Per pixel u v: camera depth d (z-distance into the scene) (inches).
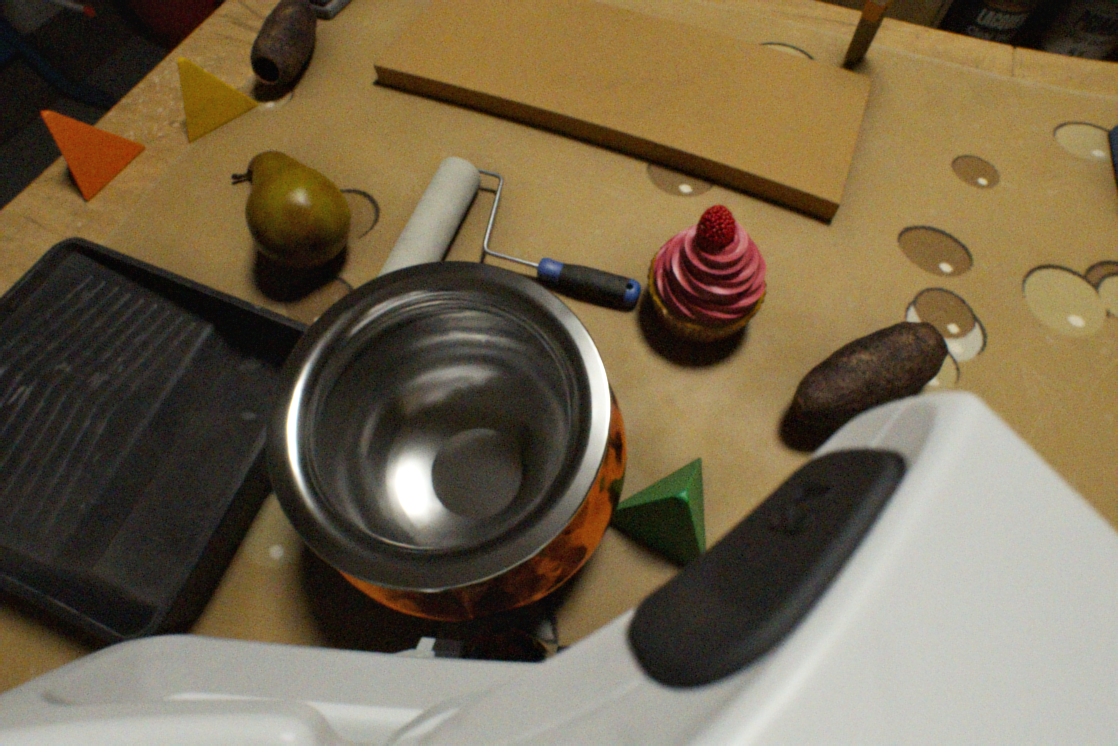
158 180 15.65
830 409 10.83
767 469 11.61
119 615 9.63
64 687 3.74
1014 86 16.52
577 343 8.63
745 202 14.61
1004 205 14.48
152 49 73.75
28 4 64.66
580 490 7.68
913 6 54.02
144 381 11.99
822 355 12.68
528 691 2.02
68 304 12.45
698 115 15.09
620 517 10.87
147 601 10.61
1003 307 13.11
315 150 15.88
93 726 3.05
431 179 15.20
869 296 13.32
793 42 17.51
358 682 4.82
